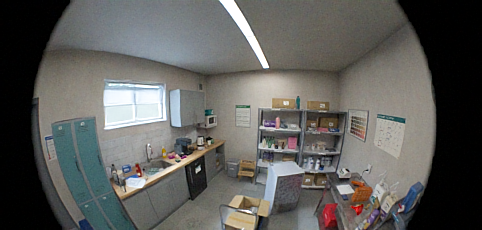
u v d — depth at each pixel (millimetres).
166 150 2215
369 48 751
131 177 1231
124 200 877
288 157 2529
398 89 419
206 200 2140
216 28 1106
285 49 1556
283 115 2703
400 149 385
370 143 997
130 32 802
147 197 1201
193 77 2869
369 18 331
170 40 1233
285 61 2061
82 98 727
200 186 2290
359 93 1314
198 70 2766
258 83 2832
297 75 2463
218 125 3375
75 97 615
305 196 2051
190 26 1012
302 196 2072
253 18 921
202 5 714
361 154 1192
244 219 1288
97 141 755
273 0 636
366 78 1054
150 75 1776
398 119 457
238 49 1684
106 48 857
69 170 346
